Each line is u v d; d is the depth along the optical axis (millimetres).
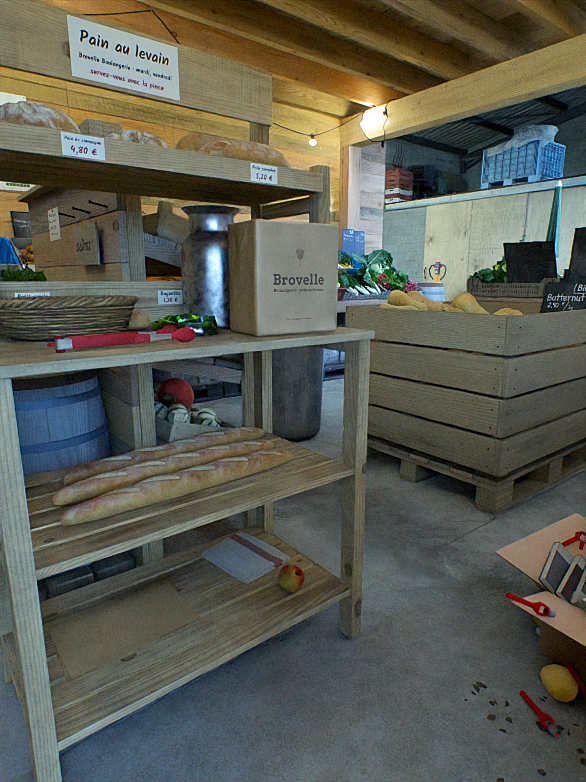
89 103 3913
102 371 1617
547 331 2165
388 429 2577
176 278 3778
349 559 1376
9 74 3564
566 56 3639
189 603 1326
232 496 1138
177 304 1414
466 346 2153
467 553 1861
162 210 1435
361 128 5232
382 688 1251
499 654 1363
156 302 1375
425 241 11419
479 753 1080
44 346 956
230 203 1450
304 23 3795
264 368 1597
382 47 3746
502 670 1308
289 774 1034
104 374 1605
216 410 3854
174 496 1119
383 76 4384
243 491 1165
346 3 3447
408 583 1679
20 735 1122
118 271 1379
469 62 4351
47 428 1351
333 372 5391
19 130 841
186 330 1013
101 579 1499
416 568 1766
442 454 2330
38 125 920
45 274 2048
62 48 1091
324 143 5384
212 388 4153
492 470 2137
